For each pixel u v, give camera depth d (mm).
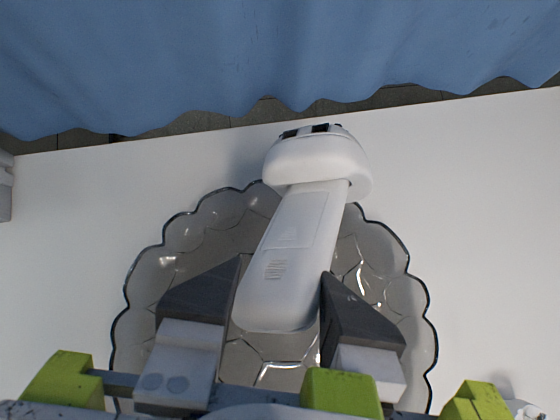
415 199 394
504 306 370
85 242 364
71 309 347
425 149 410
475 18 324
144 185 382
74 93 315
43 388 106
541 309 371
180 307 121
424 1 294
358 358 120
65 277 354
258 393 110
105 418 95
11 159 376
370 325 132
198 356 114
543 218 396
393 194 394
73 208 372
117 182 381
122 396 118
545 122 428
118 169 385
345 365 116
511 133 421
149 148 393
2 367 331
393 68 396
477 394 115
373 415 96
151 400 100
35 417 92
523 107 431
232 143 400
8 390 327
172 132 1314
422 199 395
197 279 145
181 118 1330
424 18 326
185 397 101
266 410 91
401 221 387
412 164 405
